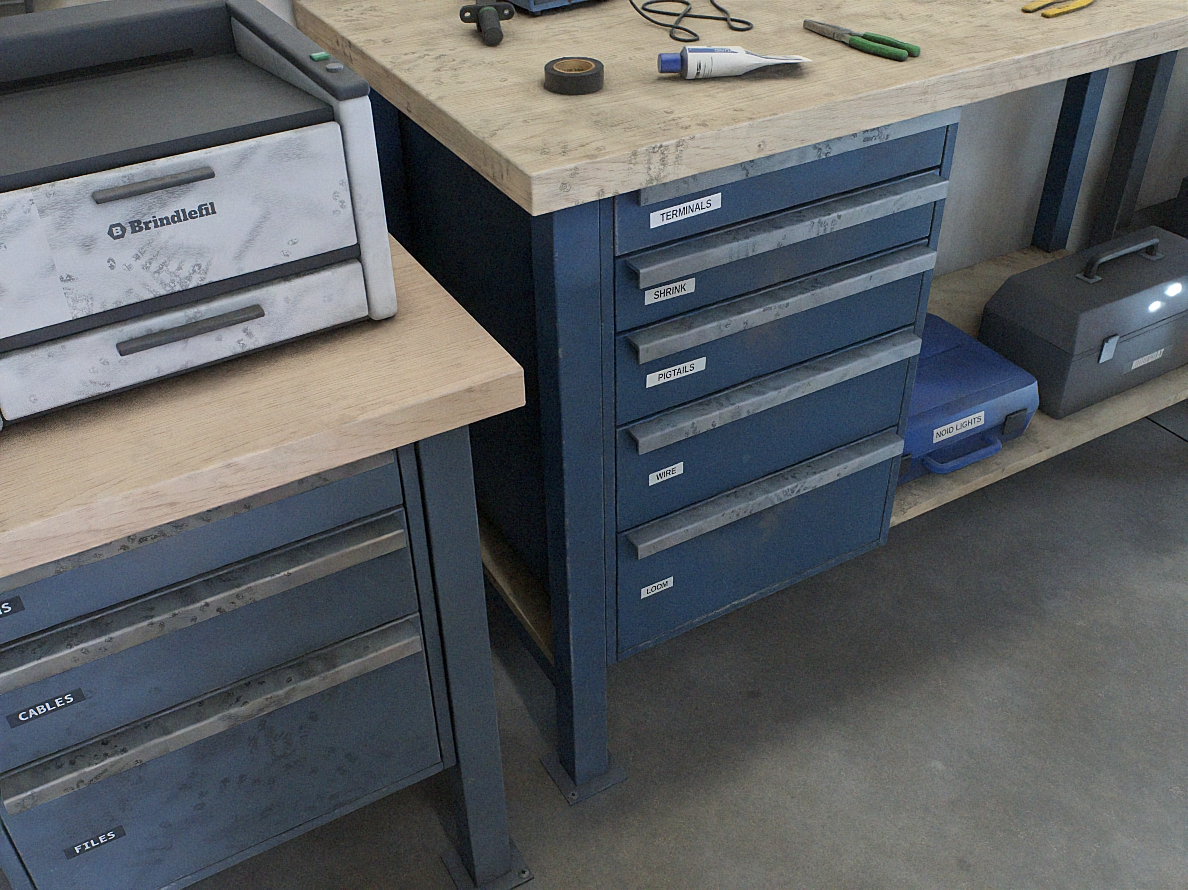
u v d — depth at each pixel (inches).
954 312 85.75
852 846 58.65
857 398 57.05
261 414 37.73
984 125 87.37
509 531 64.83
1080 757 62.80
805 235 48.10
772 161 45.16
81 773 39.94
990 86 48.06
